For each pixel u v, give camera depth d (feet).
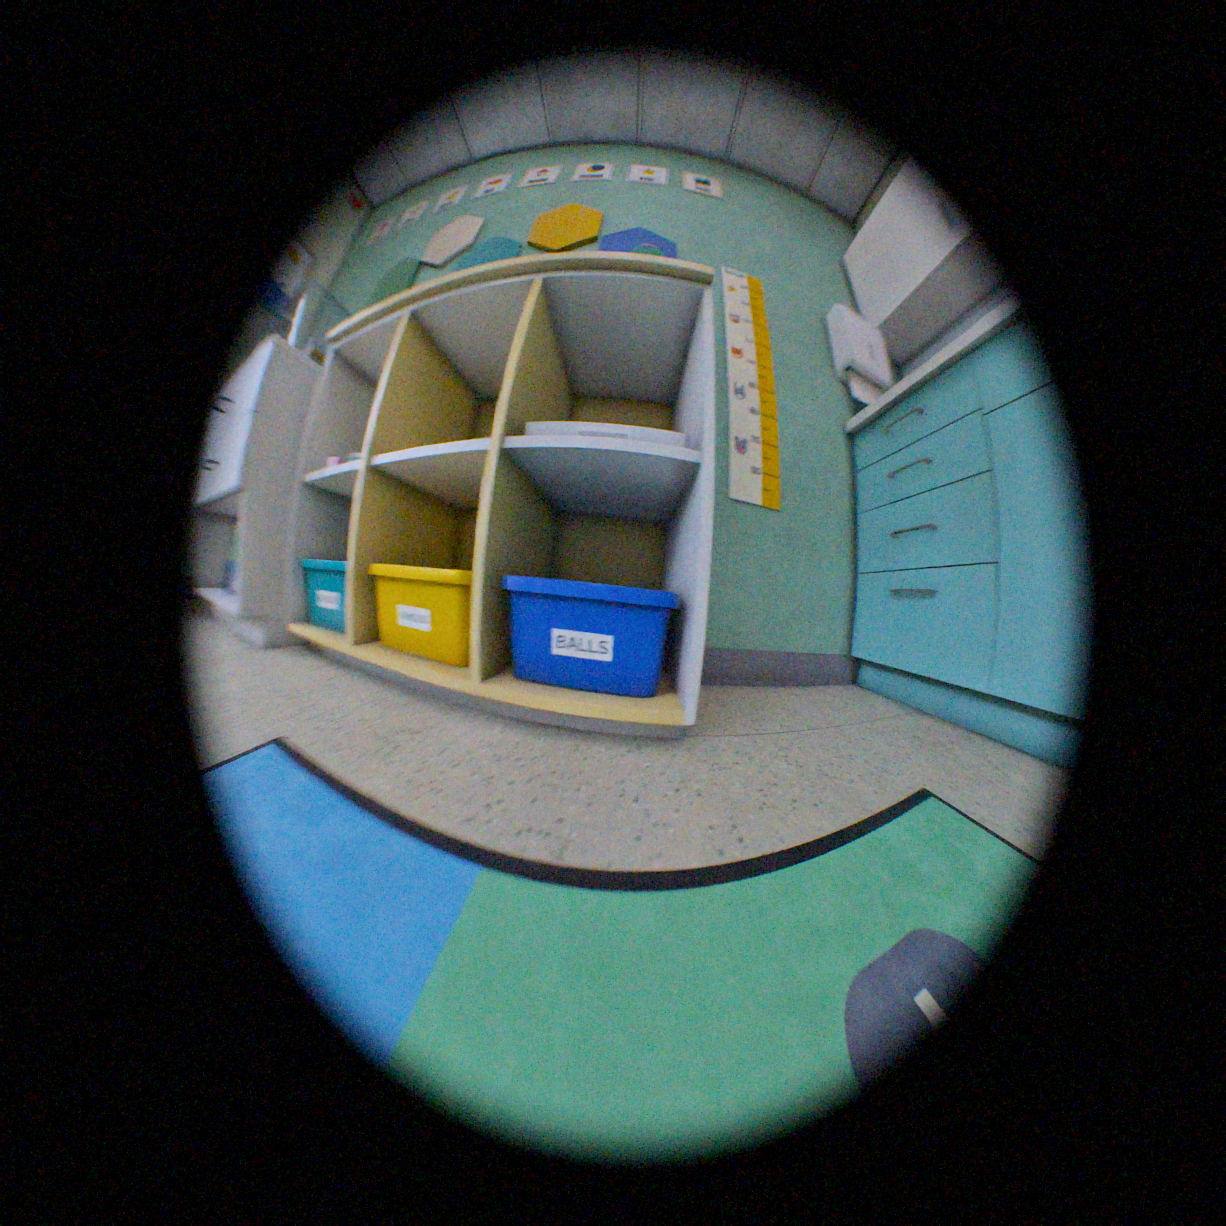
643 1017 0.211
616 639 1.145
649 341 1.421
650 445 1.058
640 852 0.582
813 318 2.139
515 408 1.070
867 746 1.045
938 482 1.175
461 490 1.531
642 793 0.832
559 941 0.320
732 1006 0.217
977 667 0.864
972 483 0.883
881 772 0.806
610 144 1.846
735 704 1.760
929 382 1.079
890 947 0.210
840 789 0.768
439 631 1.108
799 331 2.139
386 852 0.340
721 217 2.022
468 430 1.918
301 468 0.898
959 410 0.879
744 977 0.260
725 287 2.063
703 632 1.057
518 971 0.248
